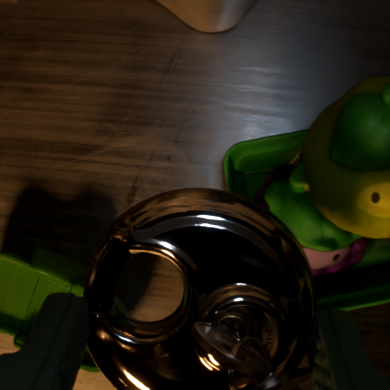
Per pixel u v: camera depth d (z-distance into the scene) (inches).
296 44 12.37
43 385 5.43
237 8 9.49
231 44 12.46
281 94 12.43
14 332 12.04
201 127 12.58
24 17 12.75
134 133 12.68
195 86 12.55
